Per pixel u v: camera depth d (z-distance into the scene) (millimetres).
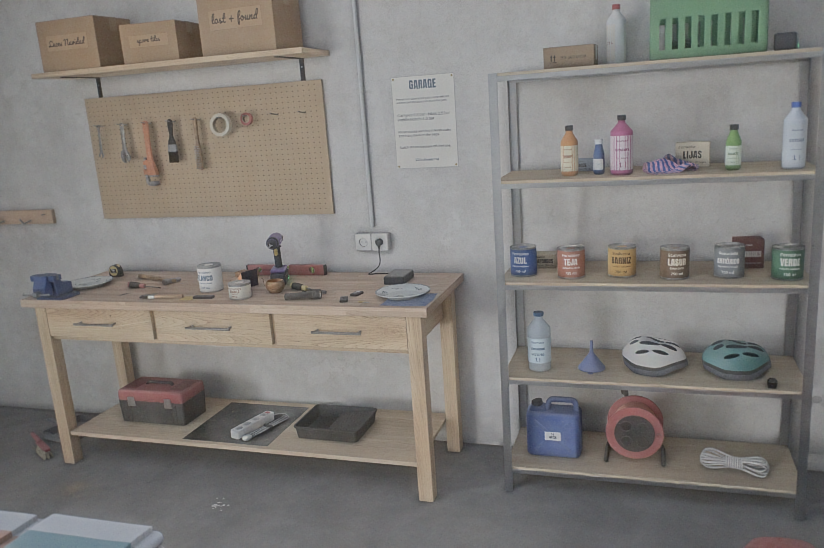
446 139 3416
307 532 3068
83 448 4018
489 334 3590
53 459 3910
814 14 2855
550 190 3330
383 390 3847
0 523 1726
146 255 4097
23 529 1717
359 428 3450
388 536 2999
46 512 3373
